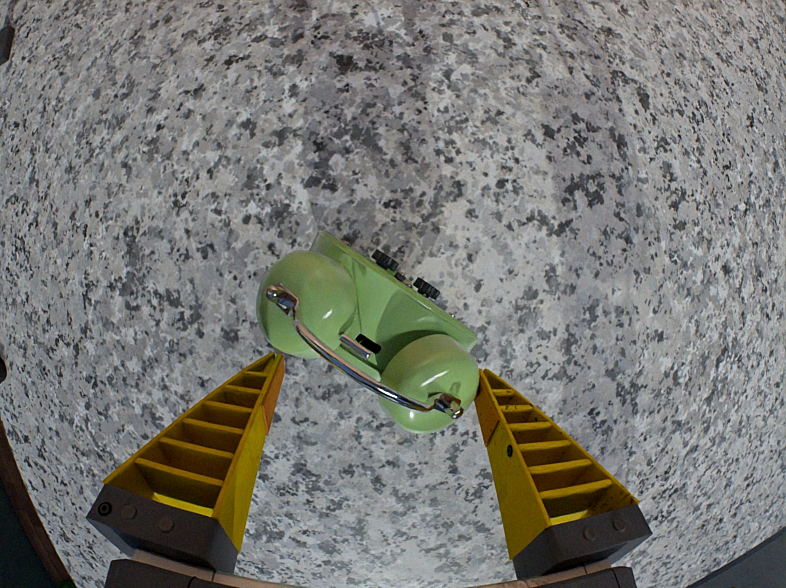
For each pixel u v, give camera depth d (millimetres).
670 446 278
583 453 102
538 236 262
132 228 256
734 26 247
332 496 273
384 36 250
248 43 247
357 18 248
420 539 278
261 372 142
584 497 89
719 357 273
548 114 256
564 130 257
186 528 62
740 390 277
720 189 261
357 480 272
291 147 255
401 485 273
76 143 249
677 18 247
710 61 251
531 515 83
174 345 263
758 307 271
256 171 256
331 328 127
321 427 269
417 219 260
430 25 249
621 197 261
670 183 261
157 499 85
